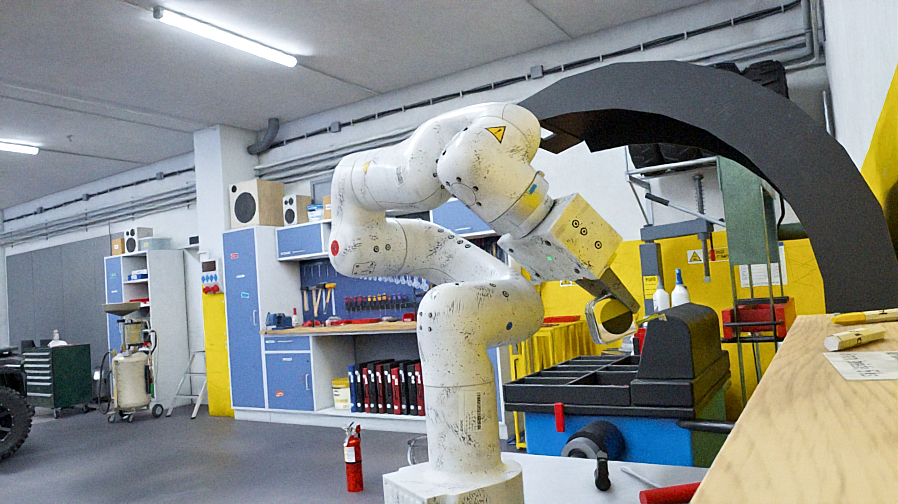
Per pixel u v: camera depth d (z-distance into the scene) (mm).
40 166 7919
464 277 807
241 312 6373
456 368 645
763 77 3790
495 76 5495
